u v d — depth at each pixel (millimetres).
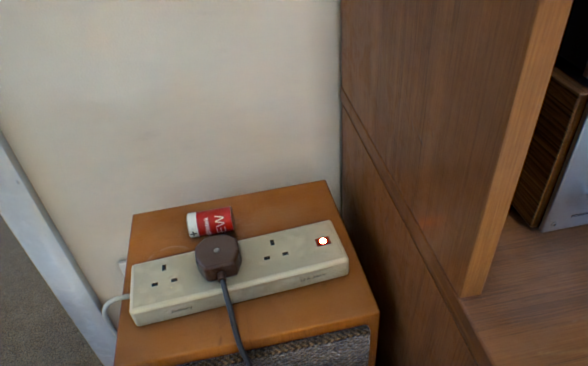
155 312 471
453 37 264
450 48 270
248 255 513
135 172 650
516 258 342
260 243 527
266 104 615
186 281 490
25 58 524
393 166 422
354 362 507
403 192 404
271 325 472
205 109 605
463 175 280
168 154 640
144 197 681
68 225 692
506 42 212
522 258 341
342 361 500
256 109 617
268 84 596
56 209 669
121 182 657
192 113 605
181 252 566
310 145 670
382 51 399
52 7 494
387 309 530
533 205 339
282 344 471
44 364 1109
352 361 505
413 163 367
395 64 371
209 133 629
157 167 651
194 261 512
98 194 664
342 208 725
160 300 472
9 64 525
